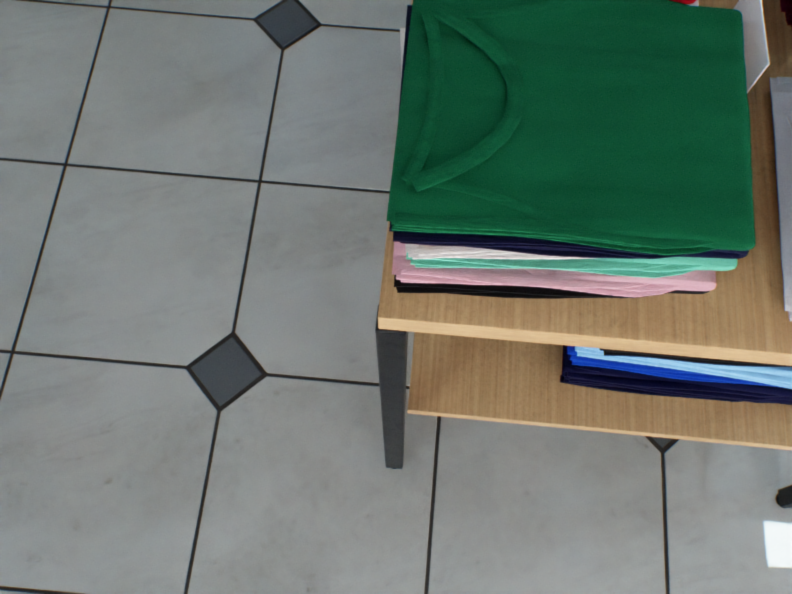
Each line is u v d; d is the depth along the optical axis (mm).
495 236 632
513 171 634
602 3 694
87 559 1378
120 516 1404
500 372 1185
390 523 1397
